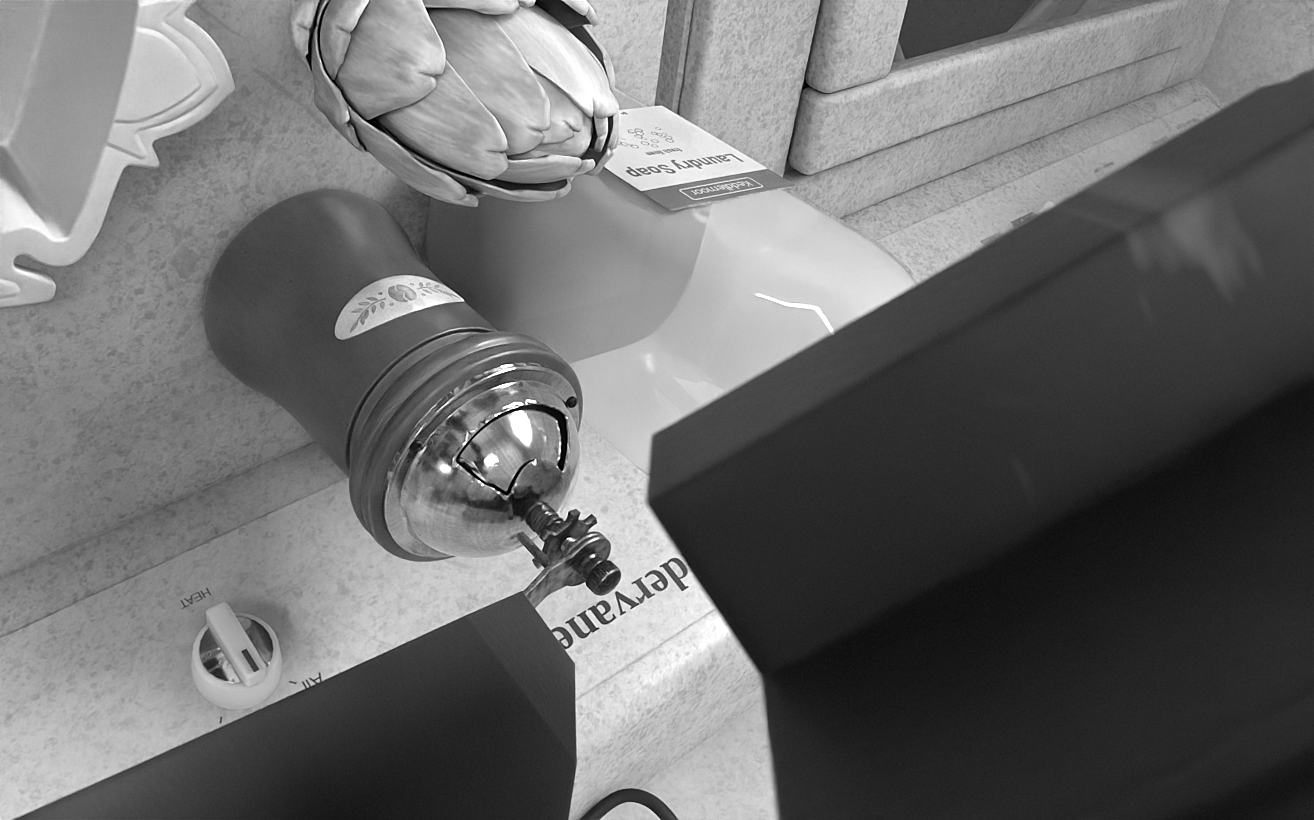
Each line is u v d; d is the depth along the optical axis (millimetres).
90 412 392
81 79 288
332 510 465
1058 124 814
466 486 336
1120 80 847
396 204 436
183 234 377
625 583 487
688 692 481
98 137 287
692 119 530
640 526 506
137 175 352
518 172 300
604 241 370
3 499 386
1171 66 907
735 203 380
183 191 367
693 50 510
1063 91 787
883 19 562
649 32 473
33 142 304
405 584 456
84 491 411
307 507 462
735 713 544
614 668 462
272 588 437
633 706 459
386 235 401
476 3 284
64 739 379
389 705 83
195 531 443
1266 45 947
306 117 384
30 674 388
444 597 458
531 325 409
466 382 337
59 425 386
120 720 390
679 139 416
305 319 370
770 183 401
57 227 296
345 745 77
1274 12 928
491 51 286
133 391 401
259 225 387
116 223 356
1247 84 976
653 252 360
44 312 356
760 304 350
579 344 391
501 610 106
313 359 365
